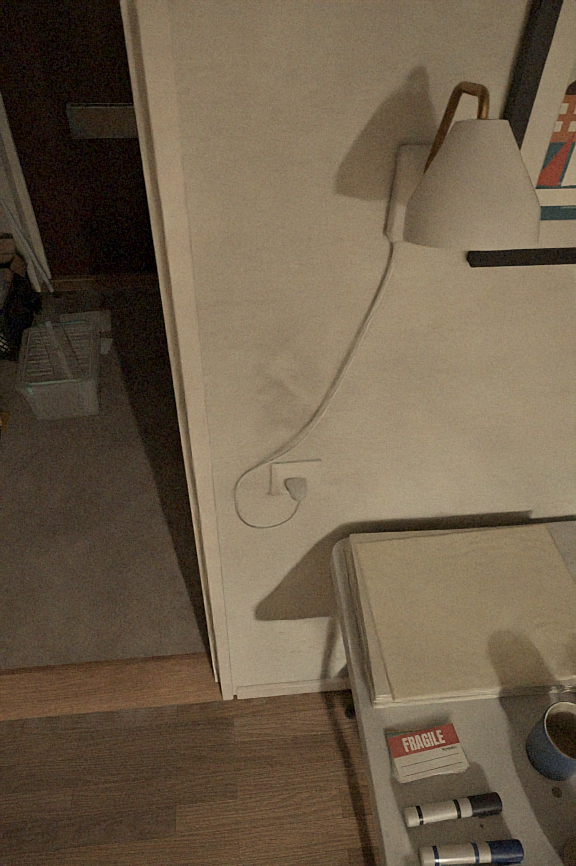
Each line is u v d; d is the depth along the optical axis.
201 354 0.878
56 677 1.753
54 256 3.050
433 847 0.846
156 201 0.762
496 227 0.538
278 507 1.156
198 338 0.853
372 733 0.964
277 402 0.968
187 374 0.895
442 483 1.155
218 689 1.741
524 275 0.848
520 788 0.916
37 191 2.820
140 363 2.698
